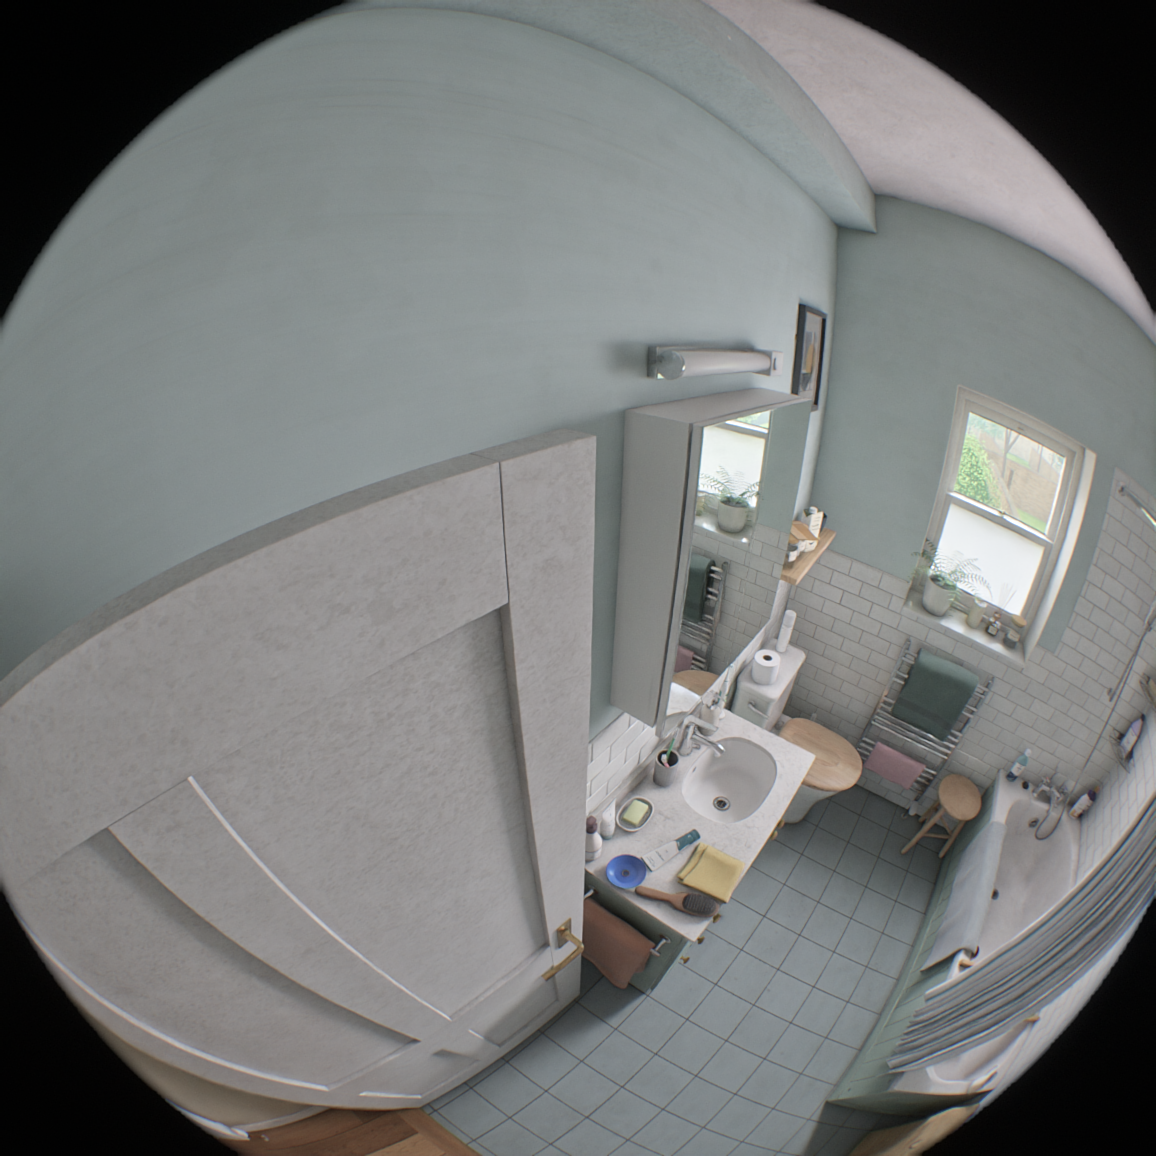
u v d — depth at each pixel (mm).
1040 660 1394
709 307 856
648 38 297
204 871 253
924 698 1777
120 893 192
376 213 349
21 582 193
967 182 577
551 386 642
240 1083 293
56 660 142
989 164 366
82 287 141
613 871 1211
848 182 844
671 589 882
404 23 160
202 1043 254
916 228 1073
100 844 180
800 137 597
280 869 330
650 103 488
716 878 1163
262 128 186
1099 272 362
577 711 565
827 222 1208
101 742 174
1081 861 993
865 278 1353
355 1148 671
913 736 1921
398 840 436
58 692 144
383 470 503
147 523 311
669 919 1086
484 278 486
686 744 1535
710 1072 1165
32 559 203
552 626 468
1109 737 1091
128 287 192
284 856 330
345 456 460
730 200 761
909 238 1122
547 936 872
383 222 360
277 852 323
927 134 435
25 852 95
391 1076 660
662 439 761
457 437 562
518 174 435
